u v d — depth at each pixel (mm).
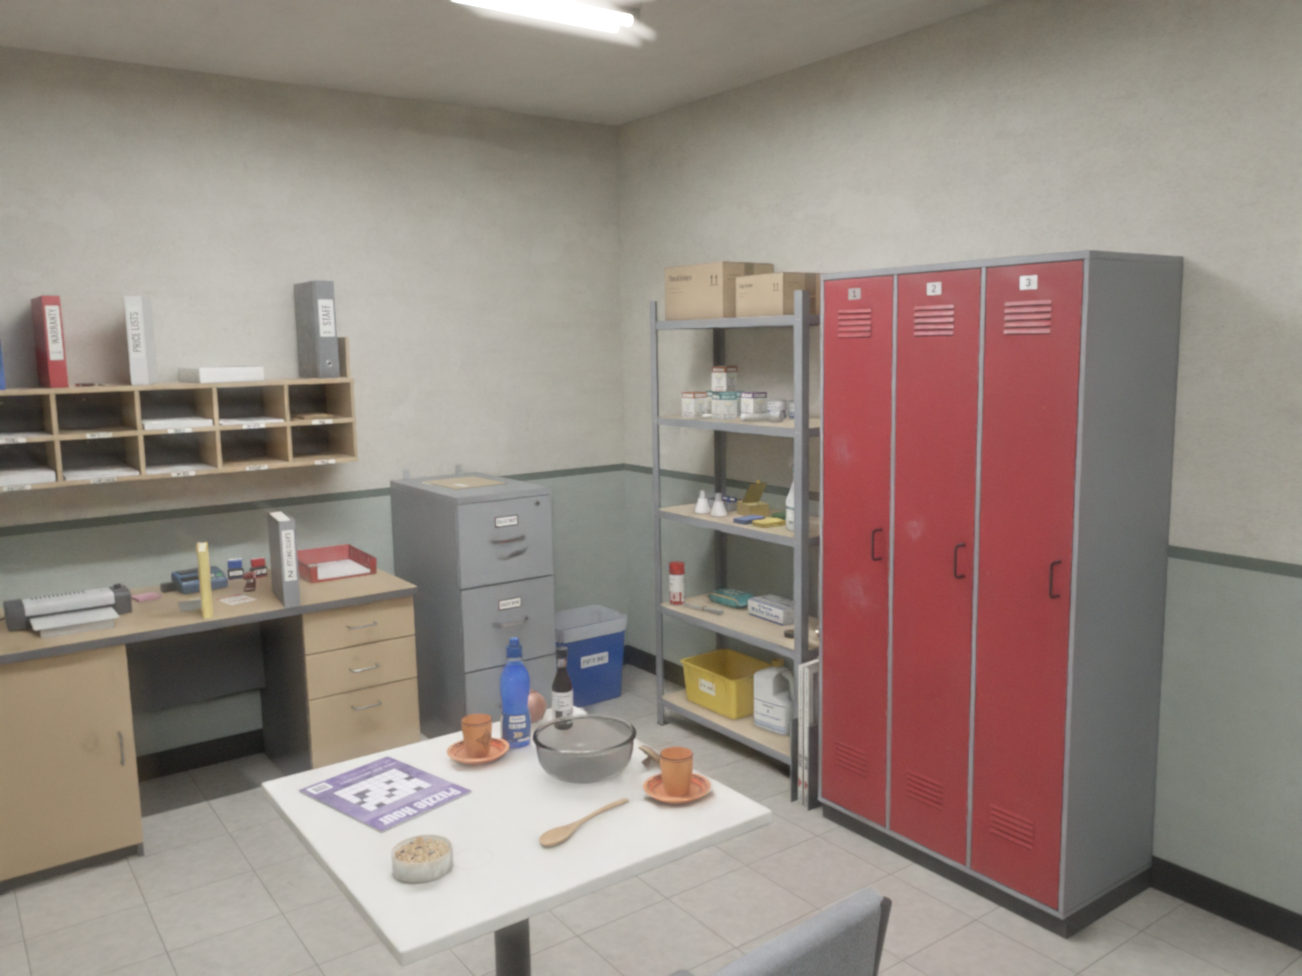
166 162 3650
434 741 2228
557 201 4599
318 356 3774
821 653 3328
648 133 4553
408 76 3803
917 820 3062
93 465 3602
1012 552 2704
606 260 4784
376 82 3881
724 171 4165
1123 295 2556
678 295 3957
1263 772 2672
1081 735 2649
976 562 2800
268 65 3621
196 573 3679
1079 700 2626
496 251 4446
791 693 3831
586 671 4482
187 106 3671
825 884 3005
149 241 3643
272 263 3899
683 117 4344
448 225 4304
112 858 3224
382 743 3671
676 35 3355
